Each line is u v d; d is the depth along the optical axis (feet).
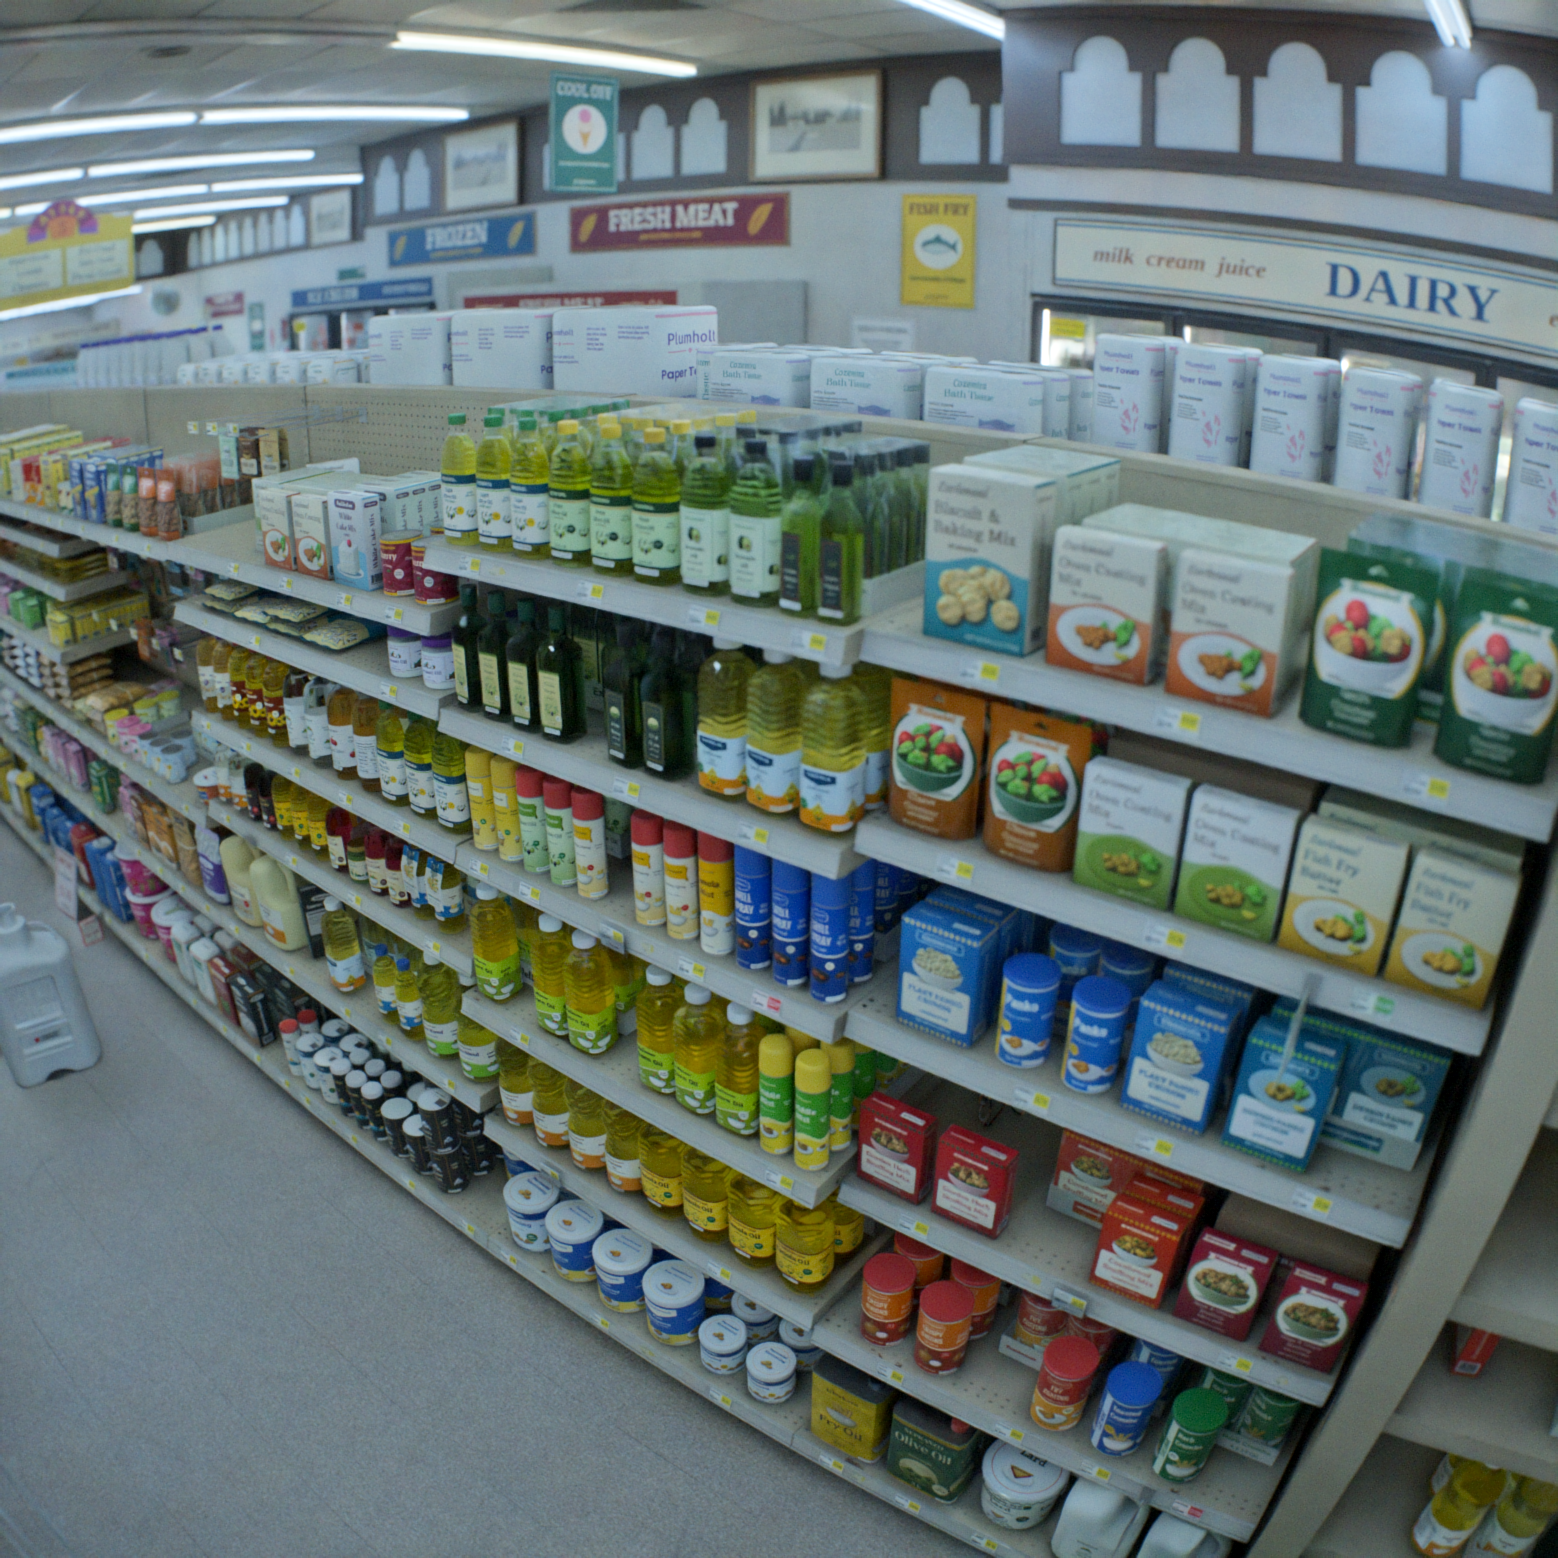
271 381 10.848
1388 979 4.255
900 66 22.059
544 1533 6.547
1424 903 4.075
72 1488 6.099
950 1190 6.042
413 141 31.447
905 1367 6.380
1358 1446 4.340
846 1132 6.470
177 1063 10.941
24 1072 10.145
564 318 8.404
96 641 12.284
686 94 25.382
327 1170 9.754
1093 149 17.109
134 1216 8.849
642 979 7.509
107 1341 7.486
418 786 7.702
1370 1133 4.718
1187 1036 4.877
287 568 7.948
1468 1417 4.116
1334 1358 4.850
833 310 25.239
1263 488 5.254
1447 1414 4.159
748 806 5.928
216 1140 9.942
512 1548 6.403
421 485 7.459
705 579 5.572
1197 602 4.301
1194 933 4.659
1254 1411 5.489
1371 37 13.716
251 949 10.043
